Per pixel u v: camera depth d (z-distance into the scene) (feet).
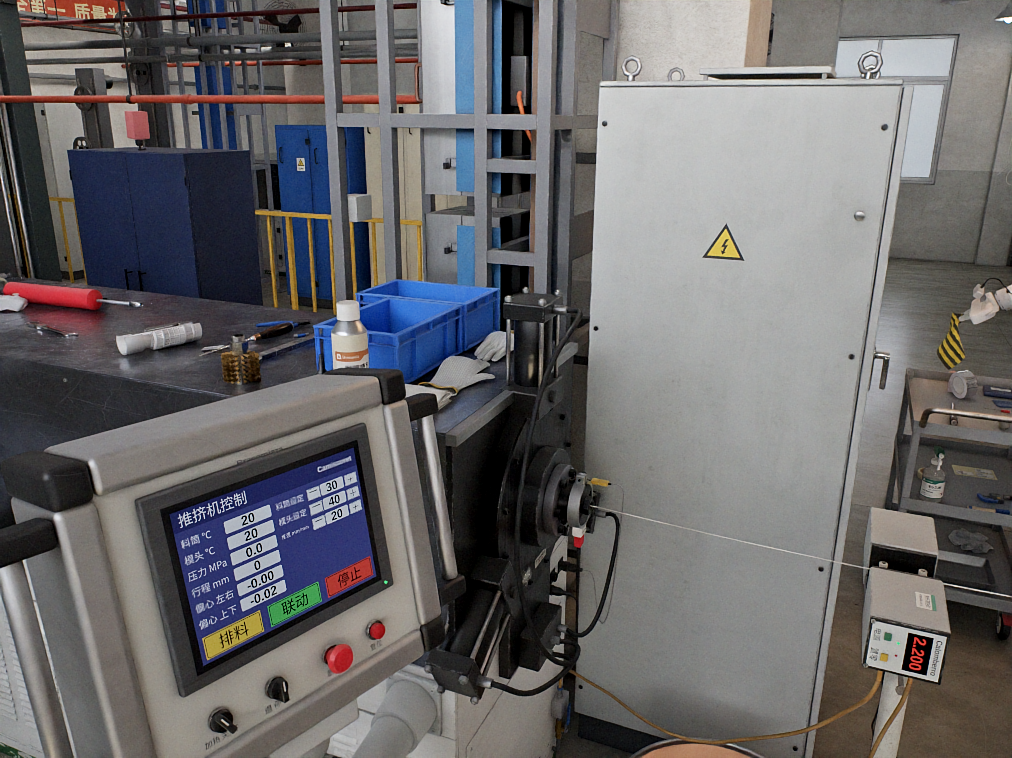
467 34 7.403
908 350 21.836
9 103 16.758
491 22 7.209
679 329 6.475
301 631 3.520
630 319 6.615
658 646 7.379
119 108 34.967
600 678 7.735
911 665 4.328
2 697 7.412
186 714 3.182
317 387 3.720
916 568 5.022
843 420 6.165
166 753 3.126
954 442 11.326
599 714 7.859
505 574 5.152
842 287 5.904
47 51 31.616
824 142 5.686
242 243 13.506
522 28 7.961
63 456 3.040
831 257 5.877
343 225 8.324
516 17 7.799
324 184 24.519
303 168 24.656
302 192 24.915
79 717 3.138
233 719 3.332
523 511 5.476
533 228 7.989
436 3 7.692
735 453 6.578
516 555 4.931
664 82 5.998
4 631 7.087
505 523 5.265
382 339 5.307
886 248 5.735
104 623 2.912
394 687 5.233
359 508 3.729
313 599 3.553
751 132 5.856
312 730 3.616
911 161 35.351
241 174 13.277
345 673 3.738
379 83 7.695
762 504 6.608
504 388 5.425
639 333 6.618
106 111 27.724
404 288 6.971
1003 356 21.361
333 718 3.700
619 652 7.566
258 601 3.358
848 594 10.591
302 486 3.504
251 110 26.087
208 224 12.744
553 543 6.295
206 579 3.186
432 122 7.594
